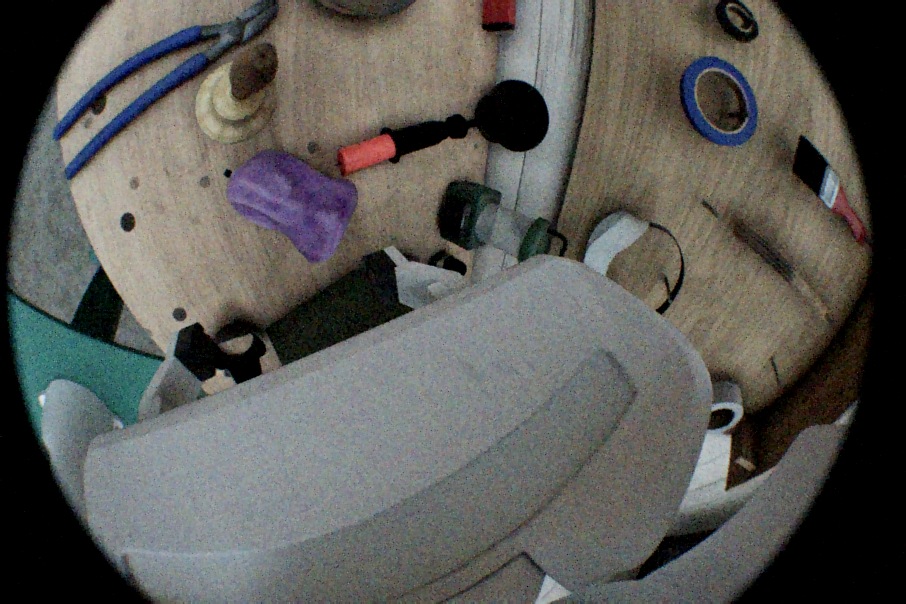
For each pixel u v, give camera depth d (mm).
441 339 55
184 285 170
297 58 152
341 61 185
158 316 149
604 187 318
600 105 257
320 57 167
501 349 53
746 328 190
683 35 101
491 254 585
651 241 295
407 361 50
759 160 107
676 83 156
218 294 208
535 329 57
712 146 162
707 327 254
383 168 308
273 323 285
